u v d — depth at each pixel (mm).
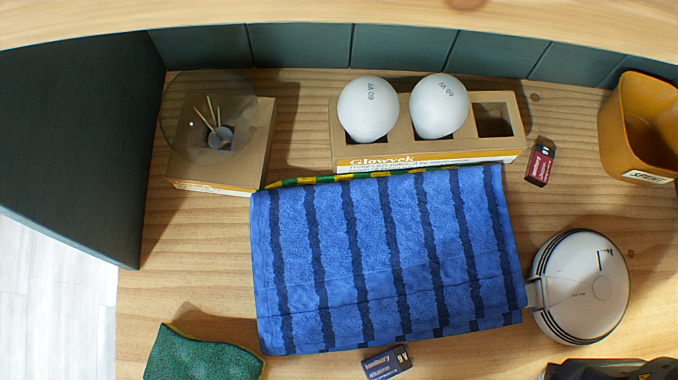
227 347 408
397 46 486
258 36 465
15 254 1301
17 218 244
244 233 468
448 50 490
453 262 455
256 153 457
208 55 493
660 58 101
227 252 462
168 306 441
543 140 520
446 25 98
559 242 447
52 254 1314
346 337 428
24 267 1291
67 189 301
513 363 440
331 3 91
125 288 443
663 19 86
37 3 80
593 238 447
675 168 476
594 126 531
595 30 94
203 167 450
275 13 94
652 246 486
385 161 466
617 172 489
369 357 432
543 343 447
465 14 94
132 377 415
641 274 475
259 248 449
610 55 472
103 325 1260
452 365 438
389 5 92
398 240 459
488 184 480
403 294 443
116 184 393
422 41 476
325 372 431
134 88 425
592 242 444
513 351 444
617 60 480
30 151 249
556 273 433
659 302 465
